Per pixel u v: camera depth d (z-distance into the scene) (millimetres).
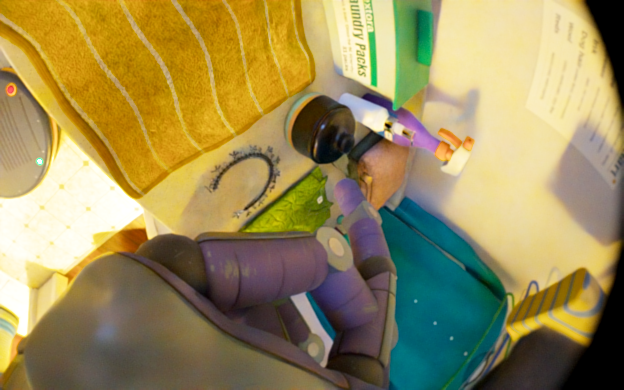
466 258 381
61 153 905
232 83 256
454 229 471
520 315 84
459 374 204
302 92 327
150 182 280
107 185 1142
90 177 1062
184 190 325
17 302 1117
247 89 273
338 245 79
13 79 449
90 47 160
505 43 129
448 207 468
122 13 156
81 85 177
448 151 270
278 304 98
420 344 324
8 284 1001
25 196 874
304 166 429
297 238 72
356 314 63
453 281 377
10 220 861
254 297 55
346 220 129
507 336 123
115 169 246
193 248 51
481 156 298
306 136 303
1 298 993
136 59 192
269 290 57
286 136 343
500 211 281
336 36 271
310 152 311
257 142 341
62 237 1134
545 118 106
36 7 103
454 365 232
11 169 590
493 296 267
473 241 400
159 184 298
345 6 216
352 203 129
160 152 265
